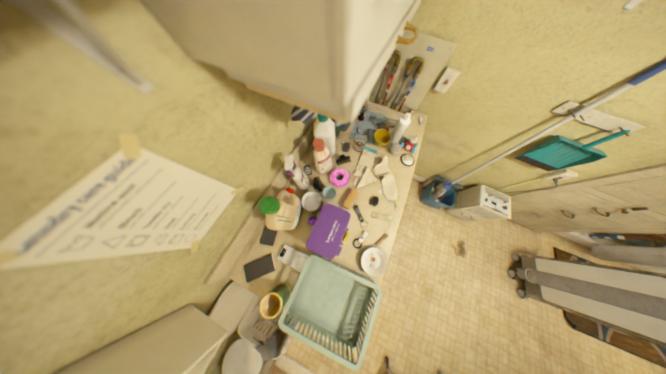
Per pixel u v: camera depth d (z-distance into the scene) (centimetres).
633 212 83.2
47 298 18.4
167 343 31.9
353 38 12.2
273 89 26.1
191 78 24.2
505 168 102.0
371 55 19.8
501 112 72.9
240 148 40.3
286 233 62.8
